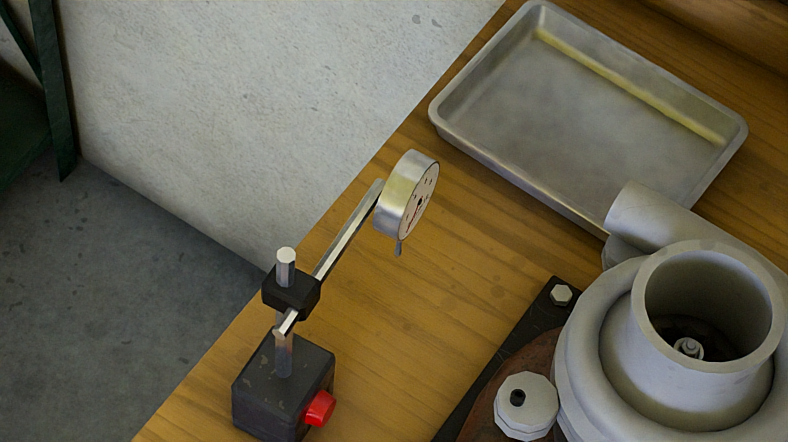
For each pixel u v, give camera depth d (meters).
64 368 2.142
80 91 2.184
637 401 0.955
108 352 2.158
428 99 1.328
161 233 2.262
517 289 1.236
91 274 2.220
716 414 0.949
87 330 2.174
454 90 1.299
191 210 2.239
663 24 1.385
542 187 1.251
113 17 1.998
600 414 0.945
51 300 2.195
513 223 1.268
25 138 2.188
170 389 2.134
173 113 2.078
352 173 1.928
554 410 0.983
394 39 1.696
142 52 2.017
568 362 0.966
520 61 1.351
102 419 2.106
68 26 2.079
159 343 2.170
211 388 1.177
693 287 0.982
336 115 1.861
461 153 1.301
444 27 1.633
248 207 2.137
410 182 1.053
